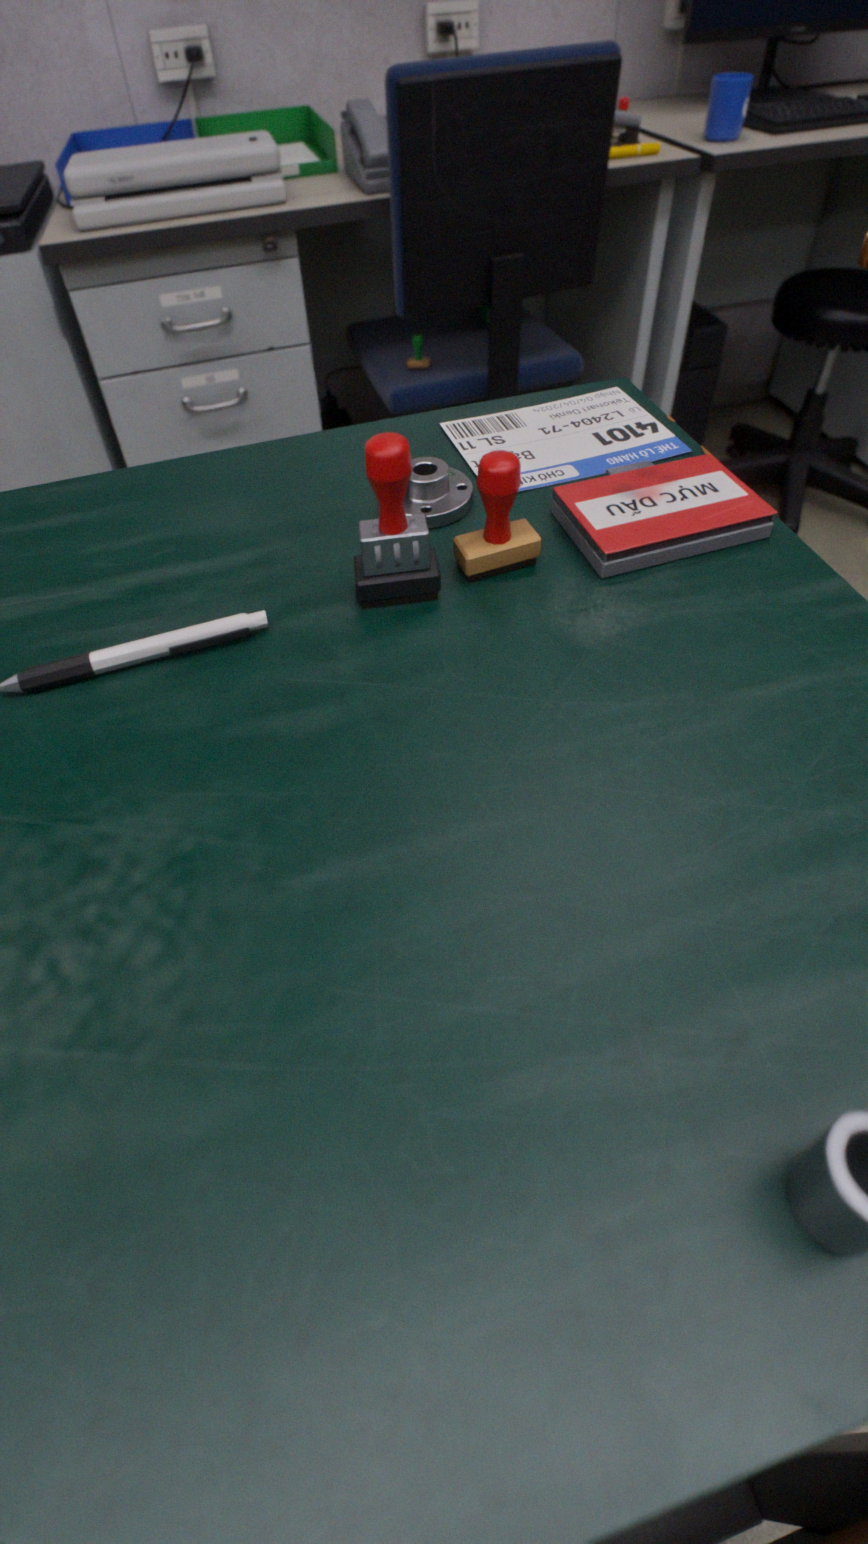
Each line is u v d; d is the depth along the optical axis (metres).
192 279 1.214
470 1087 0.220
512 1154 0.207
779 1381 0.172
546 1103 0.216
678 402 1.799
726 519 0.386
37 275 1.224
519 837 0.278
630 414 0.503
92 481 0.484
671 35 1.644
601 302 1.633
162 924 0.262
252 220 1.157
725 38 1.466
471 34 1.521
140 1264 0.194
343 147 1.286
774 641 0.344
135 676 0.351
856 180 1.832
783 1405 0.169
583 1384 0.174
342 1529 0.160
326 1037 0.232
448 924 0.256
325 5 1.459
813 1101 0.212
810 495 1.949
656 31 1.632
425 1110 0.216
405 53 1.542
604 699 0.324
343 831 0.285
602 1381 0.174
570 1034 0.228
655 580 0.380
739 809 0.281
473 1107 0.216
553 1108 0.215
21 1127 0.219
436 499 0.427
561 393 0.535
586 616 0.363
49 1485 0.167
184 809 0.296
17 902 0.271
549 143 1.121
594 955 0.245
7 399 1.335
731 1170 0.201
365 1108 0.217
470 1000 0.237
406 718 0.323
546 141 1.118
